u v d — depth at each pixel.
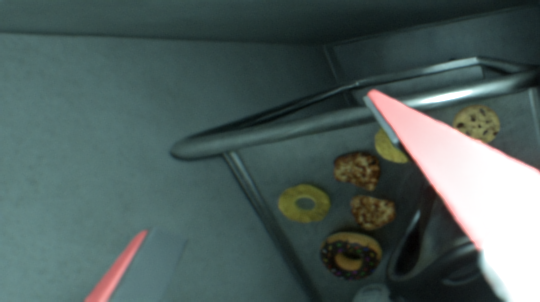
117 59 0.401
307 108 0.865
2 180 0.277
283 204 0.474
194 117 0.493
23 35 0.317
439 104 0.339
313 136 0.449
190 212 0.445
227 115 0.564
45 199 0.301
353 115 0.333
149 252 0.068
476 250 0.290
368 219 0.487
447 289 0.290
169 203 0.419
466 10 0.916
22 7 0.257
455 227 0.323
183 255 0.419
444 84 1.071
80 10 0.290
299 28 0.642
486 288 0.292
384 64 1.218
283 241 0.502
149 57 0.445
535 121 0.474
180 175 0.444
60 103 0.332
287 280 0.605
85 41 0.370
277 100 0.732
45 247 0.293
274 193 0.474
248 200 0.560
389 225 0.515
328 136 0.451
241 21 0.471
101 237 0.337
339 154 0.462
